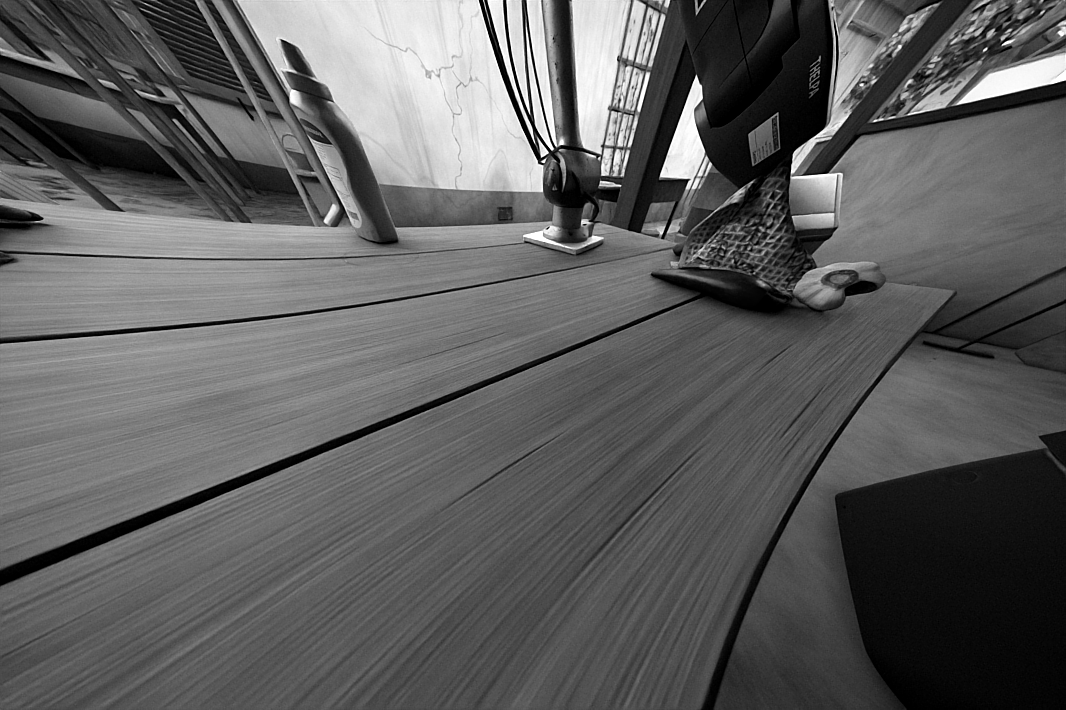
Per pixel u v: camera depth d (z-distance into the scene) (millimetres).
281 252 353
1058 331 1634
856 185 1844
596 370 205
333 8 1992
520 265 402
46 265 263
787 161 302
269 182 4022
